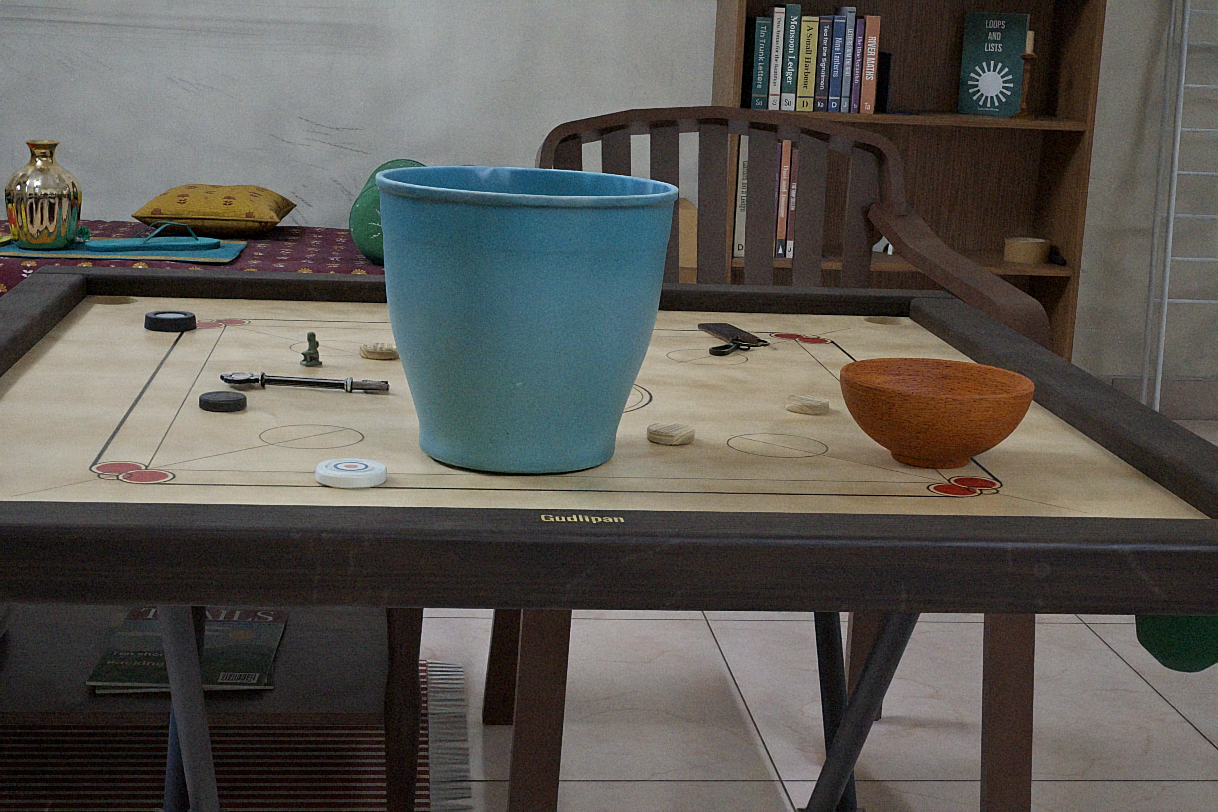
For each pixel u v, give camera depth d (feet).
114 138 13.661
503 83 13.855
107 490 3.373
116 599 2.961
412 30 13.707
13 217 11.527
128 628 7.608
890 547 3.071
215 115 13.698
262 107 13.719
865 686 4.107
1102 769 7.891
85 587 2.951
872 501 3.531
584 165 14.044
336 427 3.931
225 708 6.903
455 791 7.376
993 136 14.244
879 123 14.135
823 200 7.757
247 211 12.478
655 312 3.659
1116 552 3.112
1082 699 8.692
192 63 13.603
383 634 7.768
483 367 3.496
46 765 7.424
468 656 8.897
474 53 13.787
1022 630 6.525
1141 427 3.984
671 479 3.627
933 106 14.148
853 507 3.482
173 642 3.800
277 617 7.819
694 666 8.897
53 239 11.547
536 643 6.292
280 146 13.792
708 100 14.032
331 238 12.877
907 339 5.287
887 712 8.424
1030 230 14.430
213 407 4.019
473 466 3.596
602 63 13.895
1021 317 6.443
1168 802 7.587
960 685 8.802
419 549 2.991
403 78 13.775
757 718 8.285
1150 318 14.482
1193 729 8.383
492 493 3.468
